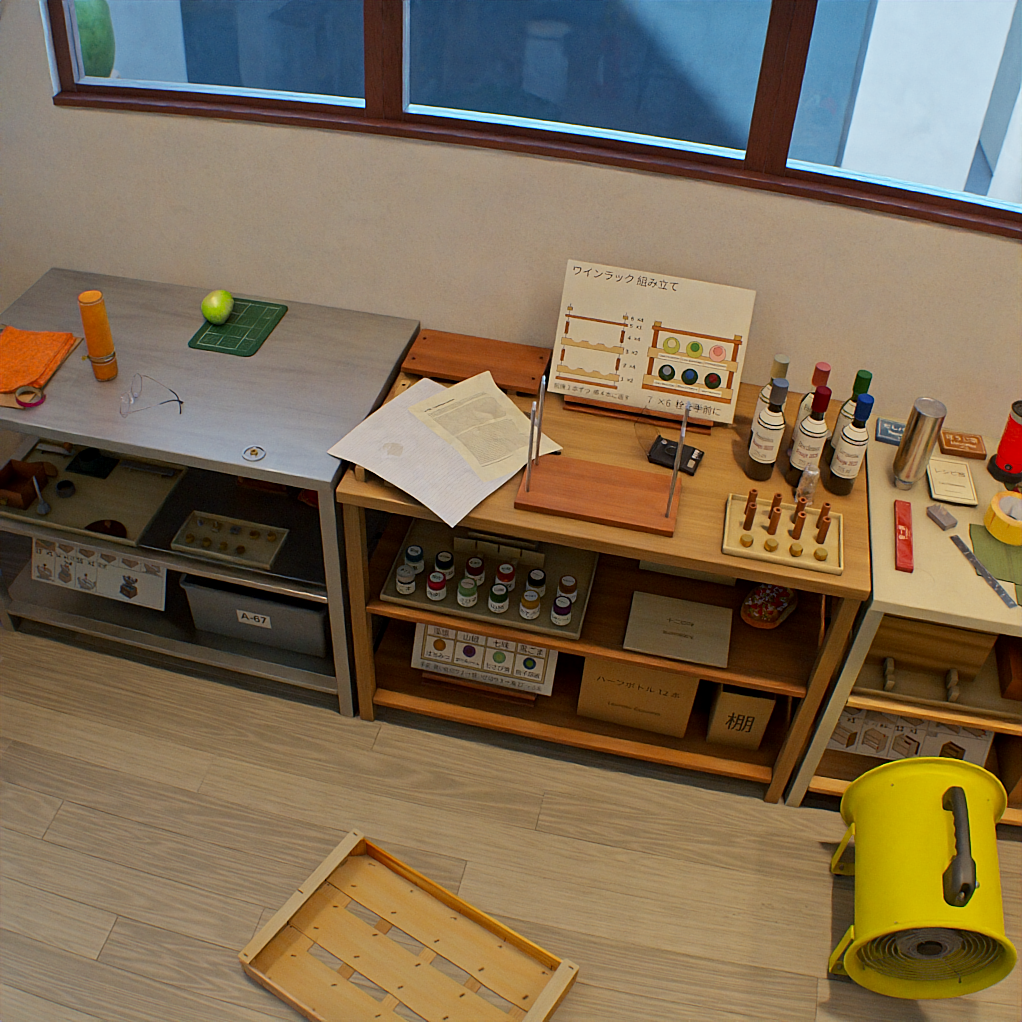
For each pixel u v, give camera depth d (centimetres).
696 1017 213.0
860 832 221.5
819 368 215.3
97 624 272.9
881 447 239.3
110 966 212.1
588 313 235.1
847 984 219.4
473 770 259.0
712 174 219.6
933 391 242.5
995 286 221.9
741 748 256.0
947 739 248.8
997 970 199.5
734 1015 213.6
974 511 224.1
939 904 193.9
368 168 236.9
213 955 216.8
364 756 259.9
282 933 221.9
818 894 236.7
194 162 244.6
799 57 203.1
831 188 217.7
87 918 220.1
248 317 257.1
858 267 226.9
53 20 229.4
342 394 235.4
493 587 237.0
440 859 239.5
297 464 216.4
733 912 232.7
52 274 270.3
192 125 238.1
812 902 235.1
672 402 236.3
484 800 252.5
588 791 256.1
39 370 233.4
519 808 251.4
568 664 273.6
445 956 220.5
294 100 232.4
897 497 226.0
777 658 234.2
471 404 232.1
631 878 238.4
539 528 209.2
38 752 252.2
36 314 255.0
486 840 244.1
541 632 236.1
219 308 249.1
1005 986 218.7
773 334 242.6
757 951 225.2
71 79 239.0
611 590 247.4
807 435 214.0
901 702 226.0
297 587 242.1
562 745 266.2
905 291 227.9
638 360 235.6
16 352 238.5
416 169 234.7
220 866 233.5
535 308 252.1
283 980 213.3
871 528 217.9
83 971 210.5
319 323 257.1
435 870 237.2
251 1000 209.8
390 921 225.9
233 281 265.1
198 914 223.9
